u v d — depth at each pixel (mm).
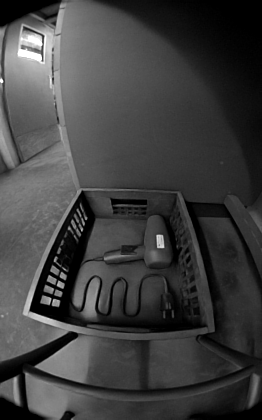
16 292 254
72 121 255
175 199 408
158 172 364
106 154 327
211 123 246
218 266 350
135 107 236
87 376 118
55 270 331
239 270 332
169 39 96
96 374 126
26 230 432
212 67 137
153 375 131
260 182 352
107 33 83
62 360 141
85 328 132
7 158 869
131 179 384
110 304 261
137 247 334
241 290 282
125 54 135
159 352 181
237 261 357
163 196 392
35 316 130
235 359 66
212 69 141
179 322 230
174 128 269
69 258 314
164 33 83
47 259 215
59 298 237
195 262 232
